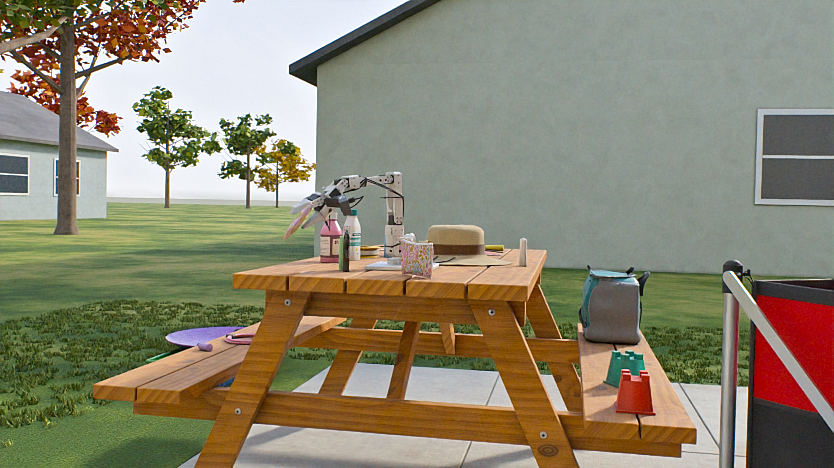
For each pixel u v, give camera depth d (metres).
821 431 1.062
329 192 2.022
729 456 1.153
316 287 1.884
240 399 2.081
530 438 1.934
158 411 2.171
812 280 1.213
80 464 2.674
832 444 1.050
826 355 1.053
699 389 3.982
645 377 1.835
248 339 2.699
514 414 1.979
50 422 3.174
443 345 3.128
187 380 2.070
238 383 2.081
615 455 2.892
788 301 1.101
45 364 4.260
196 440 2.968
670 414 1.832
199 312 6.294
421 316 2.020
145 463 2.698
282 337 2.054
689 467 2.775
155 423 3.180
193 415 2.151
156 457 2.763
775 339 1.066
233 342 2.600
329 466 2.705
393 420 2.041
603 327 2.764
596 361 2.443
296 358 4.566
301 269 2.079
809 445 1.076
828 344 1.050
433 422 2.020
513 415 1.979
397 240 2.141
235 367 2.287
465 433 2.004
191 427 3.135
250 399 2.076
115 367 4.215
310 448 2.898
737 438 3.140
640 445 1.920
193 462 2.716
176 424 3.172
